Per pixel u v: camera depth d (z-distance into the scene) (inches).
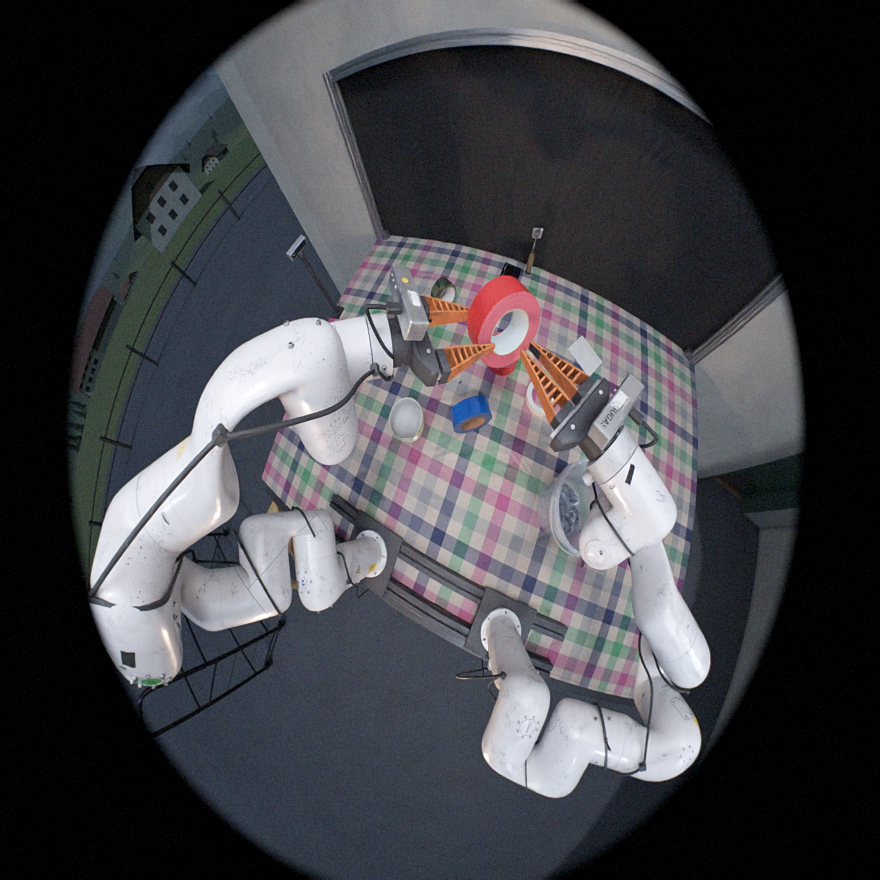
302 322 6.13
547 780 6.98
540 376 12.03
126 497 3.32
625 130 10.88
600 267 26.15
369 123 21.37
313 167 31.84
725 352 19.28
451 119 18.84
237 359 4.92
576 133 14.29
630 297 26.38
